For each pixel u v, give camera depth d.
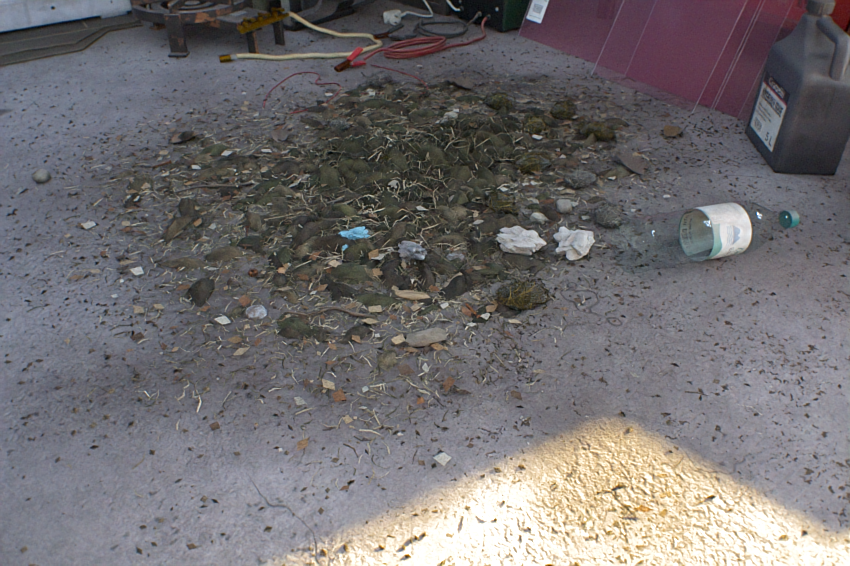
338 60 1.839
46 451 0.770
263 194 1.247
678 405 0.840
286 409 0.827
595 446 0.787
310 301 0.995
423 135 1.414
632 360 0.904
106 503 0.716
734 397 0.851
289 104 1.590
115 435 0.791
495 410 0.829
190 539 0.685
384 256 1.093
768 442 0.793
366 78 1.683
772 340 0.939
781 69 1.309
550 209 1.191
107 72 1.752
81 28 2.017
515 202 1.210
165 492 0.729
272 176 1.288
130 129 1.470
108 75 1.734
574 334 0.944
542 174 1.322
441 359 0.898
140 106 1.572
